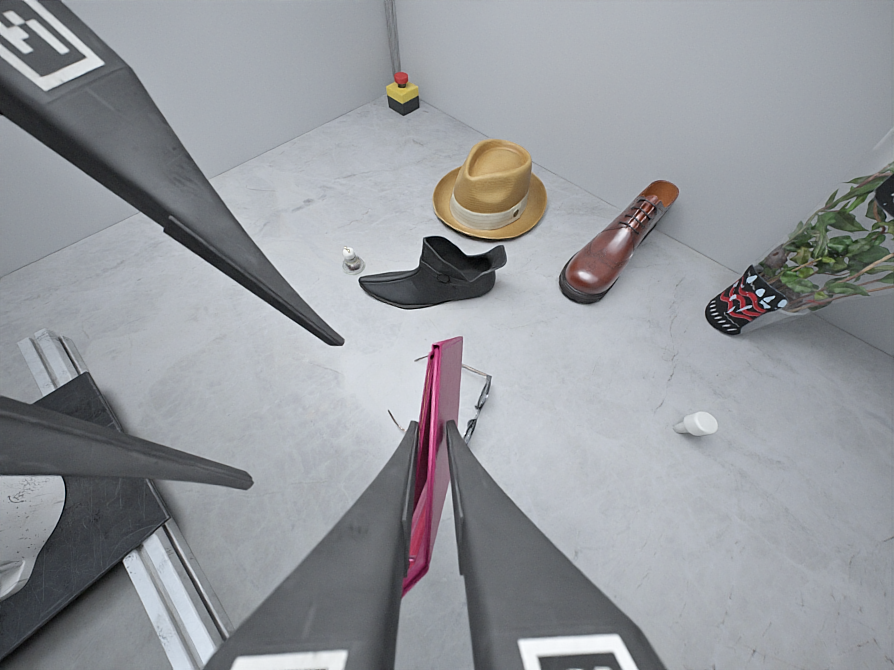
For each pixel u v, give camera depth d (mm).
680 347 554
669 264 643
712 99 498
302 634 53
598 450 470
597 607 57
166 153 97
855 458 472
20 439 78
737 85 470
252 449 462
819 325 580
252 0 606
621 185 680
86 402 444
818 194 486
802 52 413
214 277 607
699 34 463
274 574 394
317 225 677
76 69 83
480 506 88
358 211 699
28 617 337
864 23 371
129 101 91
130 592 384
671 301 600
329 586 62
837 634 378
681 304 597
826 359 548
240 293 590
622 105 585
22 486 363
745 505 440
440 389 136
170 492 434
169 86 597
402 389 508
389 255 641
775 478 457
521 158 649
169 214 100
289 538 411
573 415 494
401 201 717
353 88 852
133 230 659
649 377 526
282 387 506
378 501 90
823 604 391
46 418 83
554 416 492
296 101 770
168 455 101
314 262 629
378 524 80
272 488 438
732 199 562
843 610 389
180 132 650
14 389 498
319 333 144
